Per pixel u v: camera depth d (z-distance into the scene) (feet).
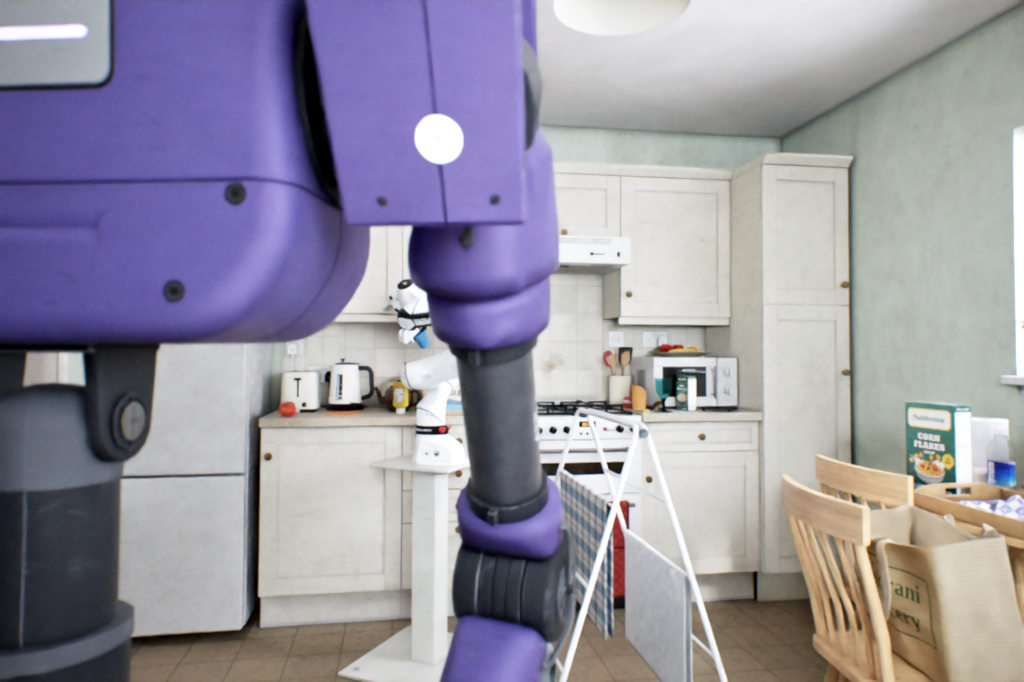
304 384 10.580
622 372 12.088
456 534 10.123
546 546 2.258
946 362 9.224
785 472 10.851
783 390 10.882
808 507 5.396
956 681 4.871
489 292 1.799
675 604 5.725
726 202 11.892
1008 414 8.307
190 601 9.334
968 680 4.875
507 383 2.034
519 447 2.136
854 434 11.034
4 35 1.547
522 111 1.430
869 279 10.710
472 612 2.359
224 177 1.510
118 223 1.532
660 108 11.583
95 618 1.873
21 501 1.768
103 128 1.537
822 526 5.202
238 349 9.514
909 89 9.929
